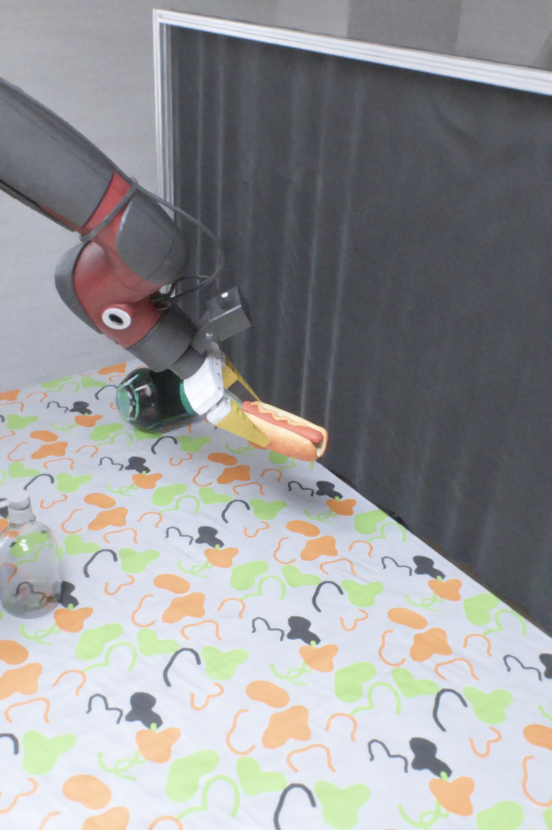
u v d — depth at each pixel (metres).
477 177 0.976
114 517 1.243
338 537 1.227
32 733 0.897
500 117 0.925
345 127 1.141
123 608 1.073
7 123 0.741
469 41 2.213
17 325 2.211
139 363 1.707
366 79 1.076
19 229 2.096
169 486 1.322
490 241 0.990
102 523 1.229
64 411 1.517
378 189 1.120
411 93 1.029
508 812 0.841
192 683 0.969
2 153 0.748
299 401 1.433
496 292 1.002
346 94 1.121
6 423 1.469
